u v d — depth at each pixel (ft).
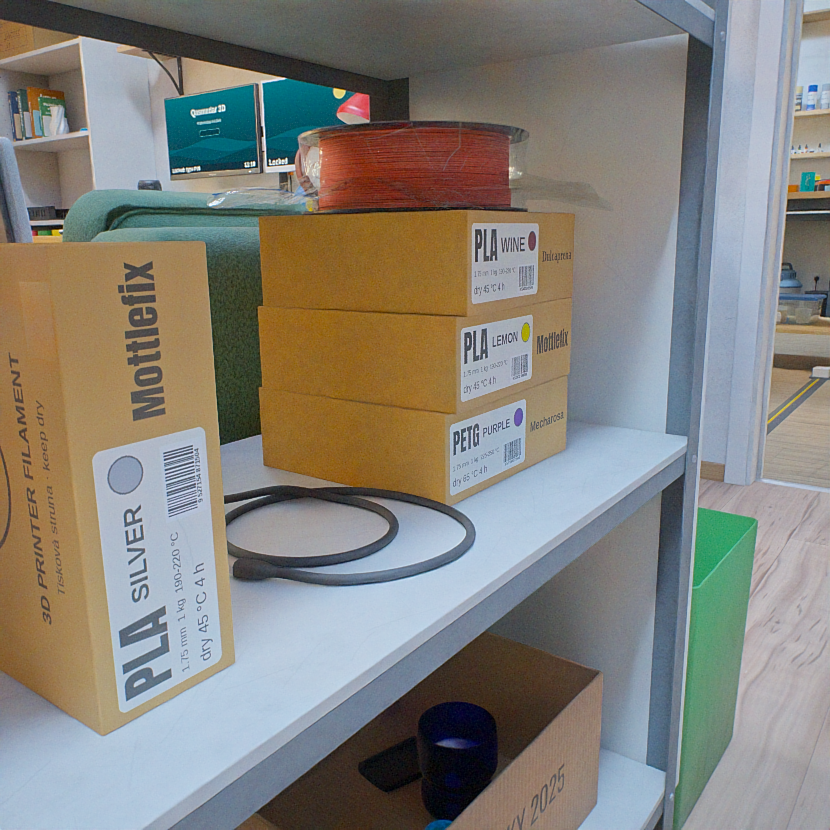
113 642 1.099
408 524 1.899
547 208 2.829
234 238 2.824
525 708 2.912
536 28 2.345
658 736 2.952
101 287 1.019
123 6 2.060
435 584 1.572
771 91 6.703
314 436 2.240
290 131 9.361
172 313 1.111
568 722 2.496
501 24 2.294
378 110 3.102
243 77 10.324
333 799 2.804
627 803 2.800
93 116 10.806
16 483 1.119
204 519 1.202
